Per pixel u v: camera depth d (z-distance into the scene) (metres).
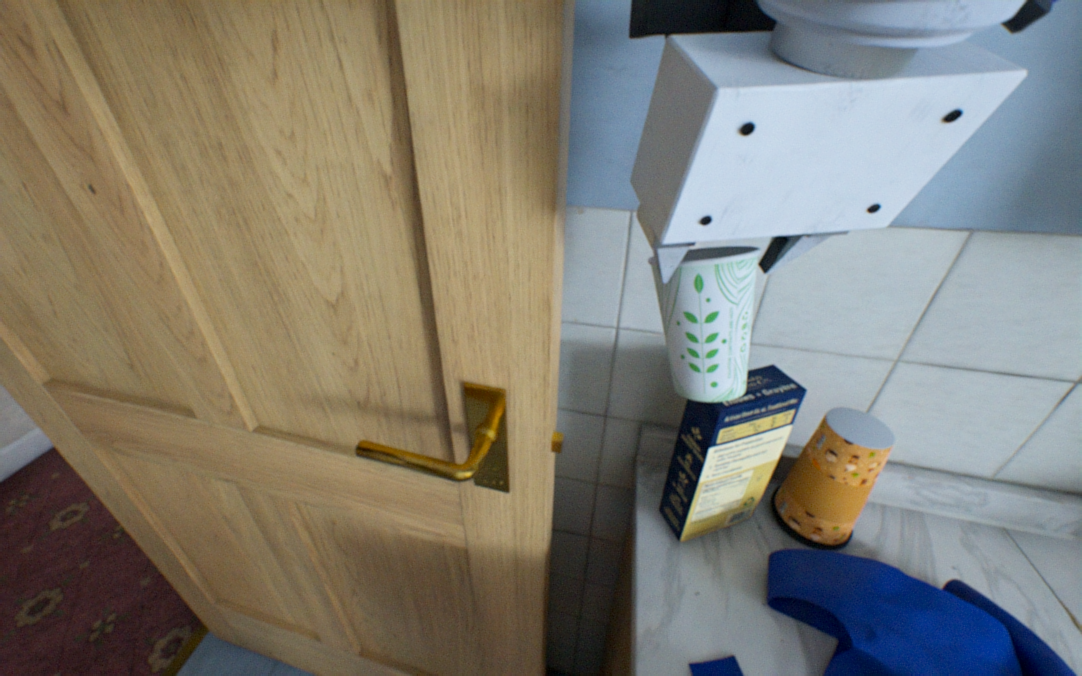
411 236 0.360
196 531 0.845
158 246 0.432
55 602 1.257
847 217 0.240
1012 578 0.475
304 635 0.959
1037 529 0.518
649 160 0.241
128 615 1.221
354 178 0.347
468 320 0.372
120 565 1.338
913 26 0.150
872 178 0.220
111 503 0.847
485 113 0.280
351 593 0.794
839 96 0.182
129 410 0.629
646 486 0.573
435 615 0.742
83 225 0.467
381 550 0.671
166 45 0.332
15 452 1.641
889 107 0.189
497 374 0.394
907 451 0.528
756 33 0.212
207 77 0.336
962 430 0.498
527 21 0.248
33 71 0.362
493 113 0.279
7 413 1.618
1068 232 0.386
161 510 0.836
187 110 0.357
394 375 0.454
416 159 0.309
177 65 0.338
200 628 1.184
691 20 0.247
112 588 1.283
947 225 0.403
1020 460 0.500
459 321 0.375
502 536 0.531
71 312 0.561
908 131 0.200
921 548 0.501
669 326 0.331
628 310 0.519
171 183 0.402
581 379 0.590
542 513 0.484
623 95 0.409
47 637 1.183
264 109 0.337
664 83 0.216
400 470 0.518
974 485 0.514
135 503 0.815
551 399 0.400
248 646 1.120
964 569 0.482
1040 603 0.454
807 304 0.464
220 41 0.319
